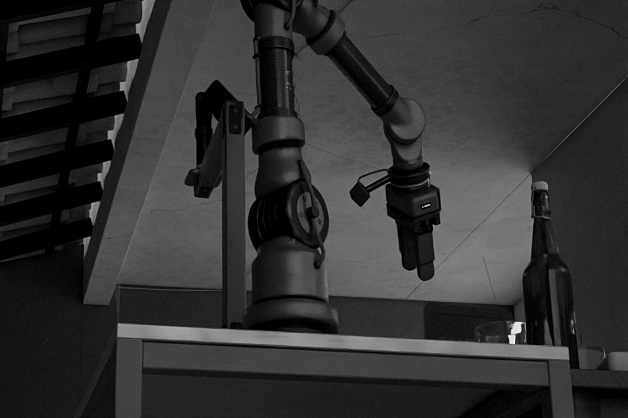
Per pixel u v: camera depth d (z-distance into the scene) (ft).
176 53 16.438
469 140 20.150
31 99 19.195
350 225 23.297
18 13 15.988
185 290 26.101
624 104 18.401
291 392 5.445
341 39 6.450
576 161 19.790
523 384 5.051
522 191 22.103
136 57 18.210
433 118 19.396
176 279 25.672
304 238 5.806
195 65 17.652
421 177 6.777
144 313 25.757
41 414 24.643
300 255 5.740
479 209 22.792
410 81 18.283
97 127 21.044
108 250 22.824
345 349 4.884
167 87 17.275
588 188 19.350
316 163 20.761
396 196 6.886
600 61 17.922
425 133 19.866
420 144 6.798
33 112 19.315
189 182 7.708
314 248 5.861
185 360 4.700
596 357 6.631
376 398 5.587
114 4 17.307
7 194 22.555
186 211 22.439
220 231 23.361
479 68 17.995
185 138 19.754
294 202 5.813
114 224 21.706
